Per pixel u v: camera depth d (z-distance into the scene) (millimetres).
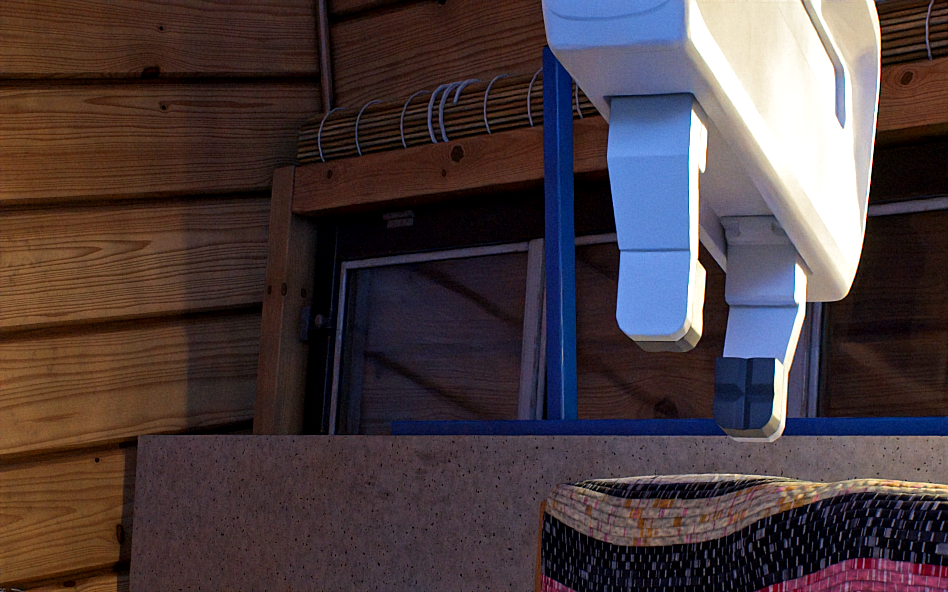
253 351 2871
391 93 2865
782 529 1479
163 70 2785
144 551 2665
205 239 2823
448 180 2544
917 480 1737
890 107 2025
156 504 2653
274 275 2806
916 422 1764
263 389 2793
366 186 2673
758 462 1875
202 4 2832
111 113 2727
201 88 2826
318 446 2395
